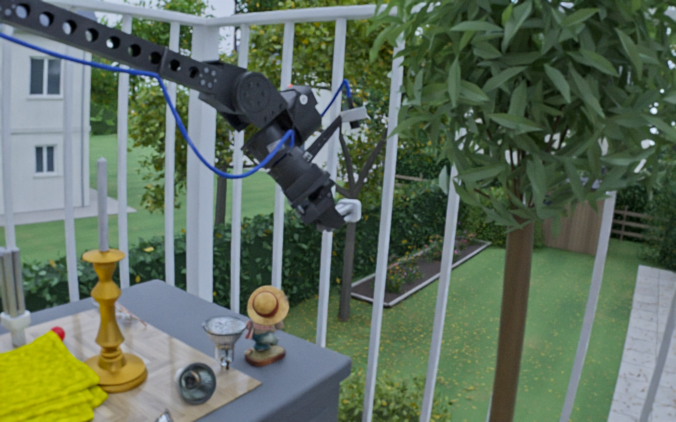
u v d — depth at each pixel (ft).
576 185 1.240
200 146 3.320
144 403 1.770
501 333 1.608
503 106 1.390
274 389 1.990
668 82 1.130
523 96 1.157
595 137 1.123
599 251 2.061
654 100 1.243
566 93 1.081
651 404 1.969
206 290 3.559
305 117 2.402
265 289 2.223
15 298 1.981
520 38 1.280
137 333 2.324
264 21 2.937
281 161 2.318
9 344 2.027
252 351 2.215
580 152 1.170
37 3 1.515
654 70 1.116
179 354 2.175
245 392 1.934
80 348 2.103
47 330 2.219
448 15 1.372
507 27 1.040
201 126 3.298
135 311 2.588
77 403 1.643
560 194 1.328
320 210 2.217
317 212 2.216
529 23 1.206
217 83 2.080
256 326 2.165
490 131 1.655
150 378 1.948
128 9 2.681
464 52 1.555
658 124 1.069
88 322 2.367
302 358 2.269
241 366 2.149
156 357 2.123
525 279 1.548
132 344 2.210
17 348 2.006
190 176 3.404
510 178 1.423
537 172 1.231
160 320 2.517
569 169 1.244
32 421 1.502
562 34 1.069
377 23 1.525
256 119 2.188
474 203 1.574
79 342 2.155
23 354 1.872
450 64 1.454
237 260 3.328
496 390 1.639
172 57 1.917
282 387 2.011
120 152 2.870
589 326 2.112
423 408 2.638
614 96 1.234
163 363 2.080
